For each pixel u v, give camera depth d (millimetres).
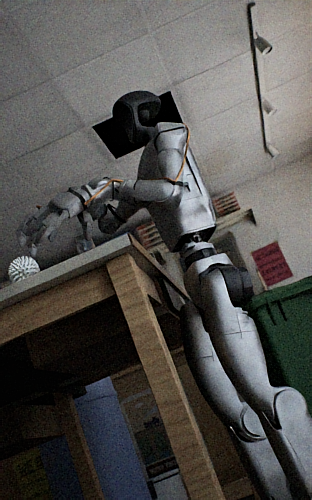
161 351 1351
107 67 3446
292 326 2345
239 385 1356
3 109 3457
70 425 2449
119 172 4694
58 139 3945
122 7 3048
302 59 4131
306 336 2336
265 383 1346
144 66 3563
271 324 2338
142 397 3623
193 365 1588
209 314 1406
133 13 3116
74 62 3303
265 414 1334
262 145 5188
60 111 3674
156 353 1353
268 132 4935
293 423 1320
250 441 1550
